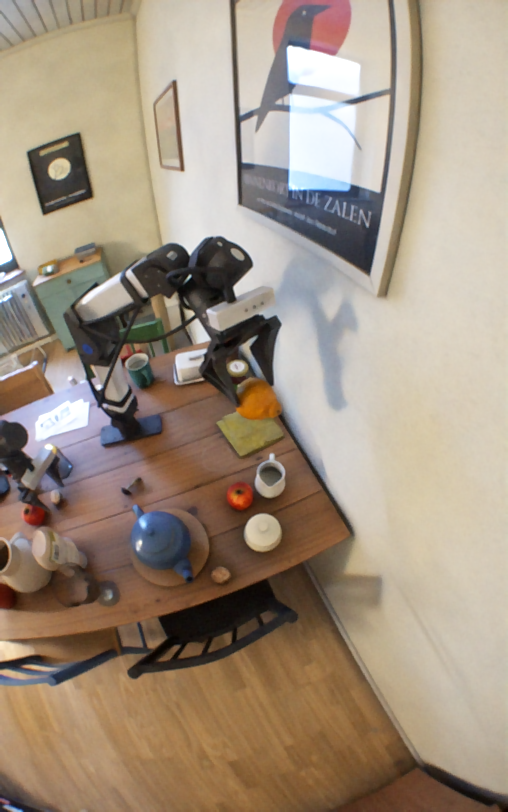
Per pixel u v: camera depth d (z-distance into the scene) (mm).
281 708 788
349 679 856
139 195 1924
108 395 690
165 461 795
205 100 536
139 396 955
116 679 847
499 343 214
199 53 411
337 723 704
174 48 501
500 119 94
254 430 844
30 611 488
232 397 461
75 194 1665
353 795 350
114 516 687
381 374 413
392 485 465
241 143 484
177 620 738
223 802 378
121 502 713
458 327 258
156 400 941
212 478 761
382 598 597
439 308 273
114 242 2132
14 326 2128
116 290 438
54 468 557
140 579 584
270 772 532
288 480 751
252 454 805
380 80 160
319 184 352
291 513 692
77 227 1880
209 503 715
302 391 706
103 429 856
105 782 369
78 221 1848
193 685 868
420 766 388
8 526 636
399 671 567
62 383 2082
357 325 428
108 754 526
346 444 583
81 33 561
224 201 724
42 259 1912
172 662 404
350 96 208
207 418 889
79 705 705
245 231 678
